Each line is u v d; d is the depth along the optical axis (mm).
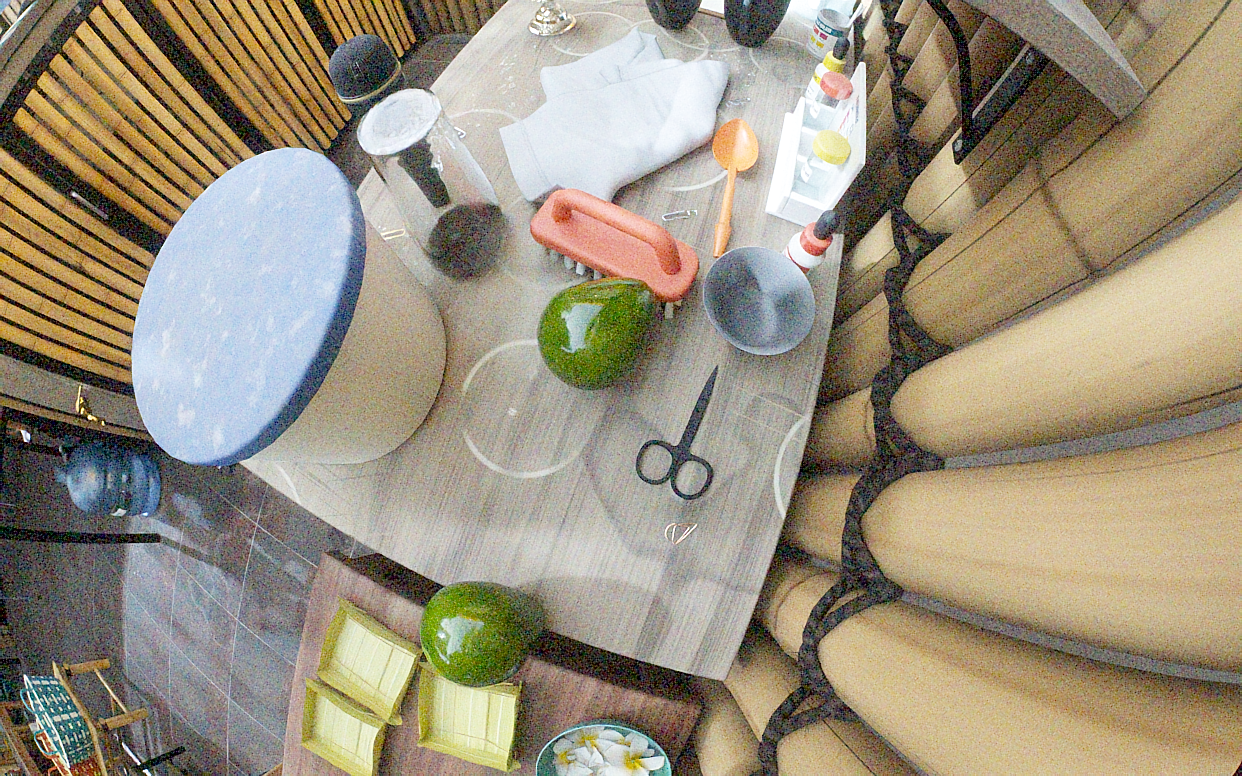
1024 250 155
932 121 270
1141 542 56
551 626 300
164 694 882
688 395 344
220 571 1061
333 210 193
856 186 453
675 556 313
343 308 186
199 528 1097
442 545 316
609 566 312
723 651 292
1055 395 123
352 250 190
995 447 172
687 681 420
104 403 744
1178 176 57
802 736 187
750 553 312
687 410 341
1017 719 72
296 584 1065
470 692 325
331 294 181
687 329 358
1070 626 79
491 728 314
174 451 162
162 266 192
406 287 275
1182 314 57
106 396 750
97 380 709
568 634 298
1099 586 68
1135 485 67
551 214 337
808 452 397
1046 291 152
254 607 1035
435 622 232
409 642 329
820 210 351
